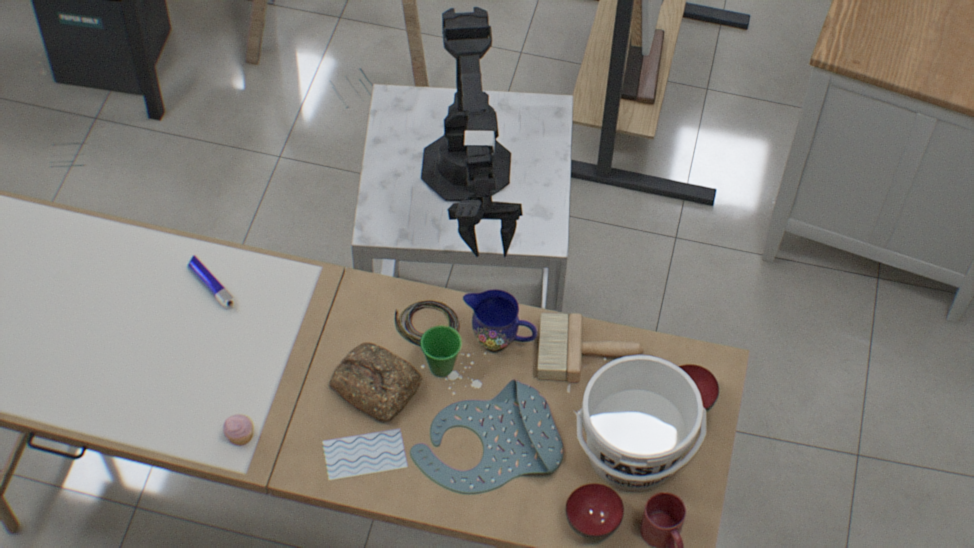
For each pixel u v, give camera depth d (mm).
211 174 4427
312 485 2983
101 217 3339
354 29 4836
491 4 4956
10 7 4774
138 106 4563
